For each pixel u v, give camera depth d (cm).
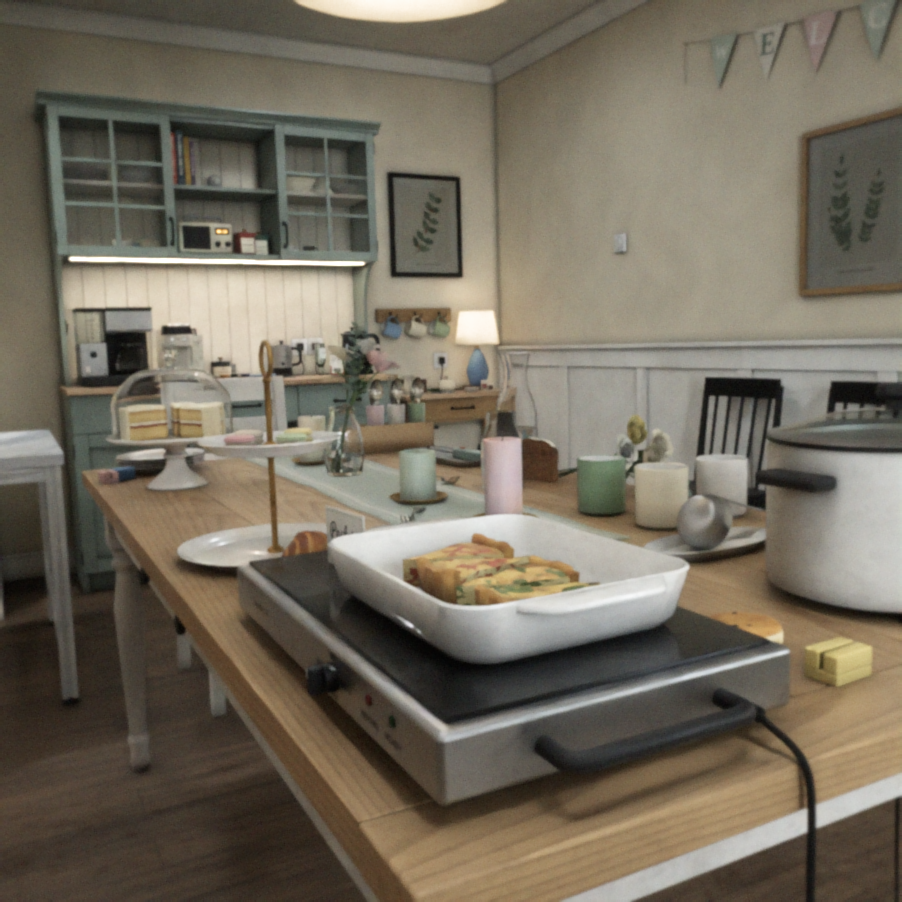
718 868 174.4
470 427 520.2
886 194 292.8
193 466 226.3
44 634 332.5
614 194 419.6
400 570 86.3
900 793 83.0
